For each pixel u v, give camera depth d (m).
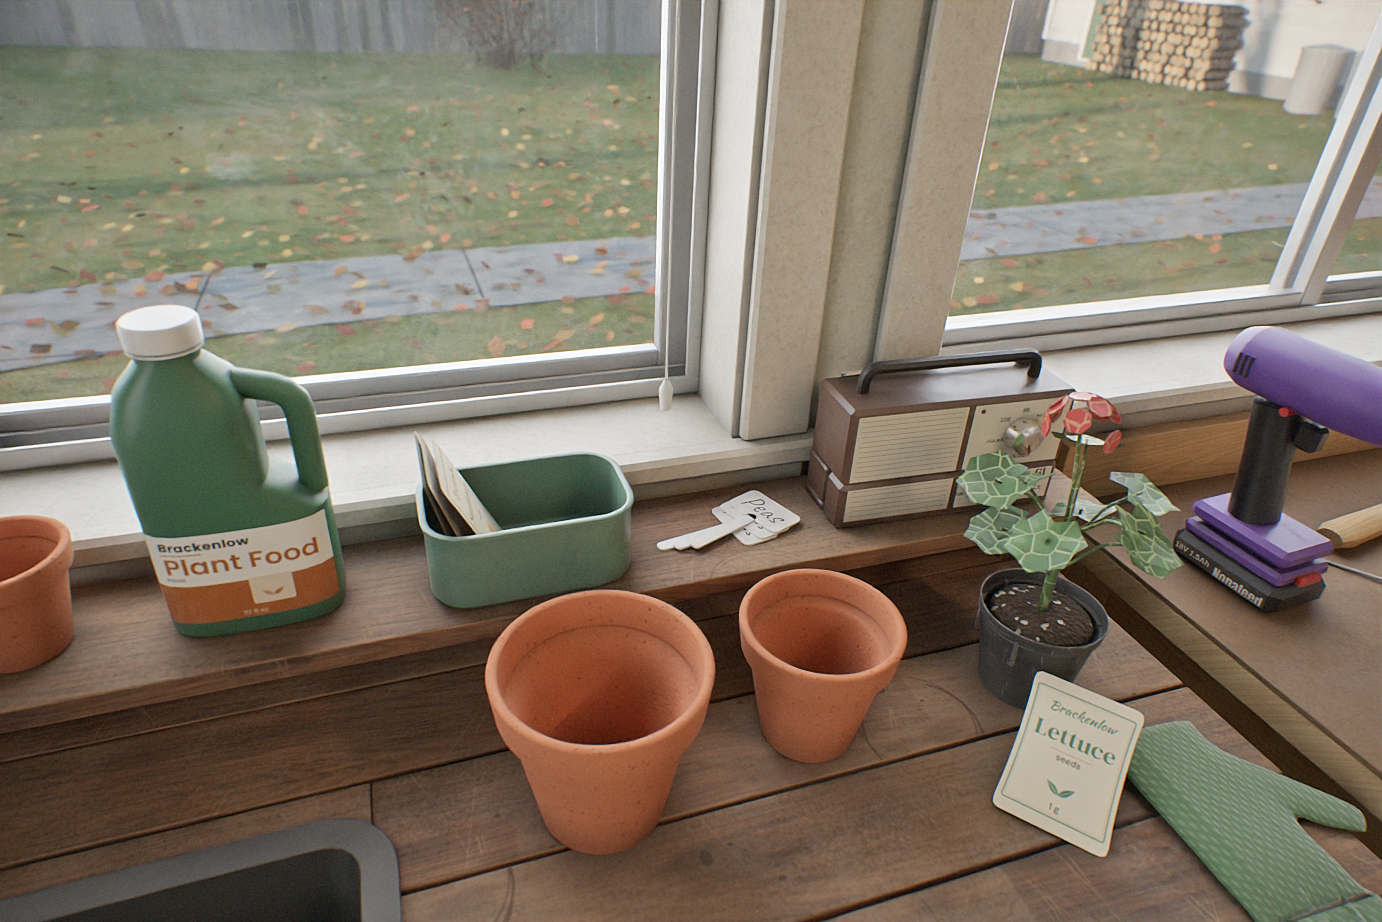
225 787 0.648
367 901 0.573
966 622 0.837
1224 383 0.997
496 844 0.616
